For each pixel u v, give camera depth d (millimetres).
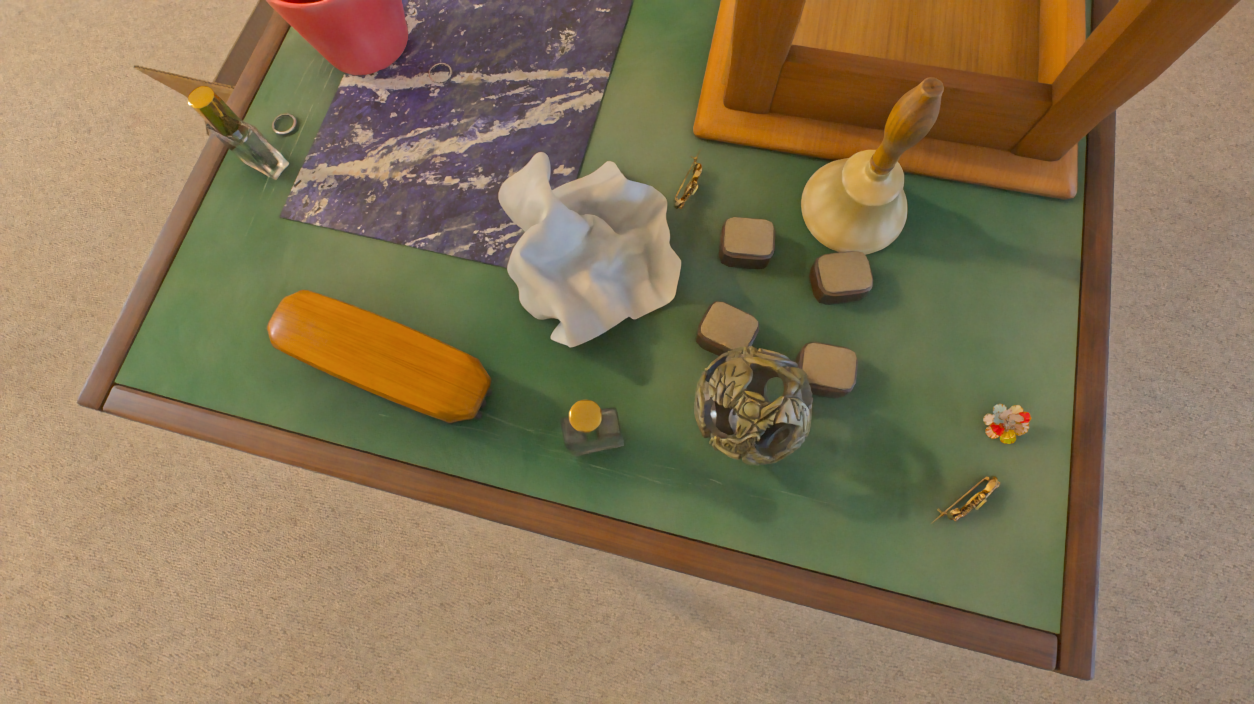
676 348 491
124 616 1104
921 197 521
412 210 535
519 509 458
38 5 1537
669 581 1086
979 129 492
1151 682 1008
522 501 460
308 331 456
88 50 1486
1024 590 430
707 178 534
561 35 583
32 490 1177
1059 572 432
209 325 513
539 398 484
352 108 568
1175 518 1080
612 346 494
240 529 1141
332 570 1113
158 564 1128
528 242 458
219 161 559
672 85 563
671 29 581
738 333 470
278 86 581
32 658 1089
